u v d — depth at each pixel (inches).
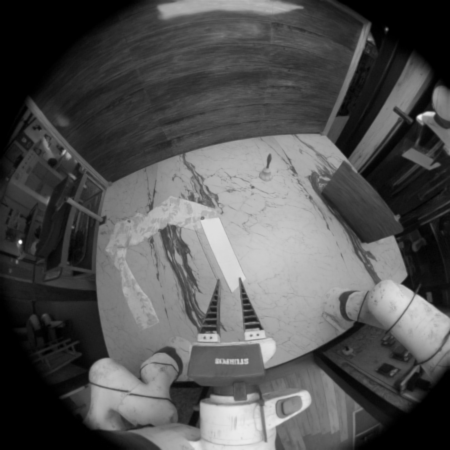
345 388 17.93
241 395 2.65
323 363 31.92
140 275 21.98
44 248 16.85
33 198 28.79
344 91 21.14
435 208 16.11
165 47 9.61
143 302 19.84
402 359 12.04
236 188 28.40
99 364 5.37
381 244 23.03
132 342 16.92
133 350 16.27
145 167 32.42
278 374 37.95
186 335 18.34
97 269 21.99
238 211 26.41
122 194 29.31
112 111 15.61
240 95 22.84
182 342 17.00
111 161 25.45
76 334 37.02
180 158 32.73
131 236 24.06
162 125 24.02
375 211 16.26
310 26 7.71
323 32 8.30
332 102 25.75
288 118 30.65
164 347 14.34
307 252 23.24
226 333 18.63
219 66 15.90
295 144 34.27
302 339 17.70
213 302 8.70
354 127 32.68
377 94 18.85
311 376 36.00
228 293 21.10
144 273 22.15
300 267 22.32
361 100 24.30
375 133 26.37
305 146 34.09
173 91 18.06
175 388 31.93
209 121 27.25
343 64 14.51
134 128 21.53
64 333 34.10
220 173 30.08
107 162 25.01
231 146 33.75
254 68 17.32
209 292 21.16
